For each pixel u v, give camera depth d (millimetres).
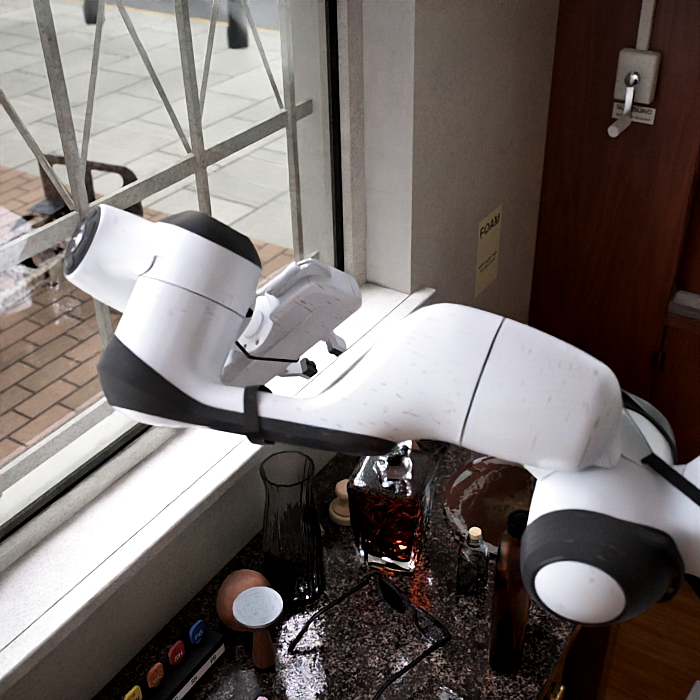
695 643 2101
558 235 1947
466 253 1675
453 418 704
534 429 688
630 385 2027
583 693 1712
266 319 938
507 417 689
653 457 734
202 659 1083
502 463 1411
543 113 1808
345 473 1407
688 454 2029
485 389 689
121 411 763
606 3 1667
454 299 1689
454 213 1579
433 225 1521
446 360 697
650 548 680
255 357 942
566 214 1913
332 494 1367
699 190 1794
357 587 1172
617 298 1942
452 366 695
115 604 1072
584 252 1932
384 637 1146
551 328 2069
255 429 733
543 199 1926
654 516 699
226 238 763
